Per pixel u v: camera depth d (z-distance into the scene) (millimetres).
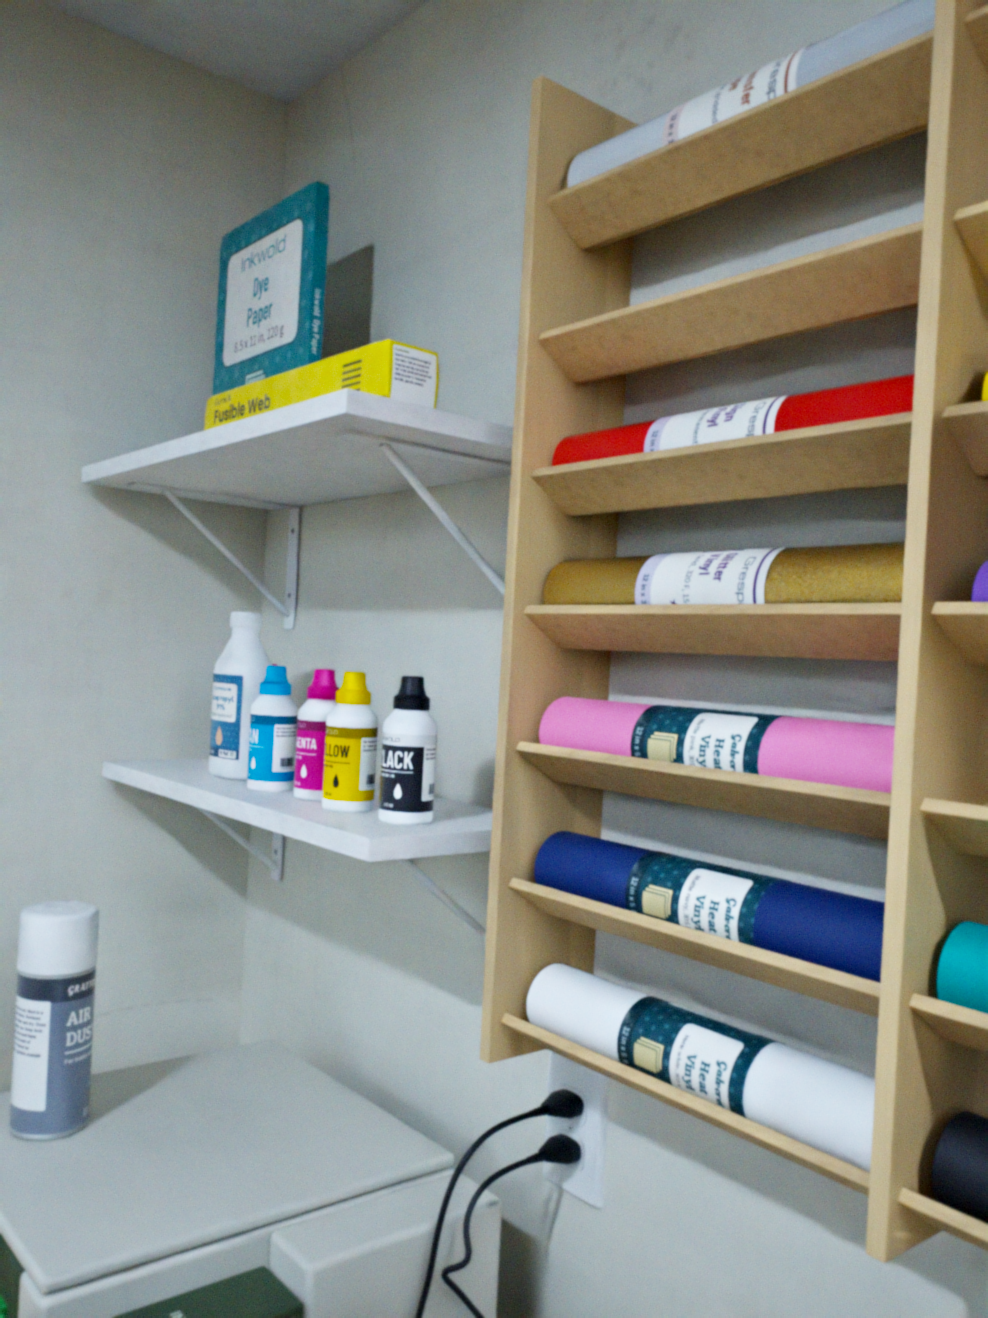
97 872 1276
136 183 1273
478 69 1086
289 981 1306
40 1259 753
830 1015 734
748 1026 785
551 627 839
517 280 1027
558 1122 934
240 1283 803
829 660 745
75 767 1255
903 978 582
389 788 902
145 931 1315
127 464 1121
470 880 1048
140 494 1290
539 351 843
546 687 861
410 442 892
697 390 844
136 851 1304
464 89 1103
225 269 1265
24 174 1195
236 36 1245
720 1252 805
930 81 619
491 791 1029
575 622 810
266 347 1178
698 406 843
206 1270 801
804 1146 636
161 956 1329
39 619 1223
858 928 634
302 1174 895
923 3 618
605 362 826
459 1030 1052
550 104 840
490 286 1059
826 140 682
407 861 915
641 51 914
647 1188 862
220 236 1341
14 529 1203
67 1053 937
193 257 1320
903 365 711
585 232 847
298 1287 794
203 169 1324
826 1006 737
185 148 1309
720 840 811
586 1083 910
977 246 591
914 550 583
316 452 961
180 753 1334
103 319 1255
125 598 1284
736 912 696
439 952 1081
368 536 1209
